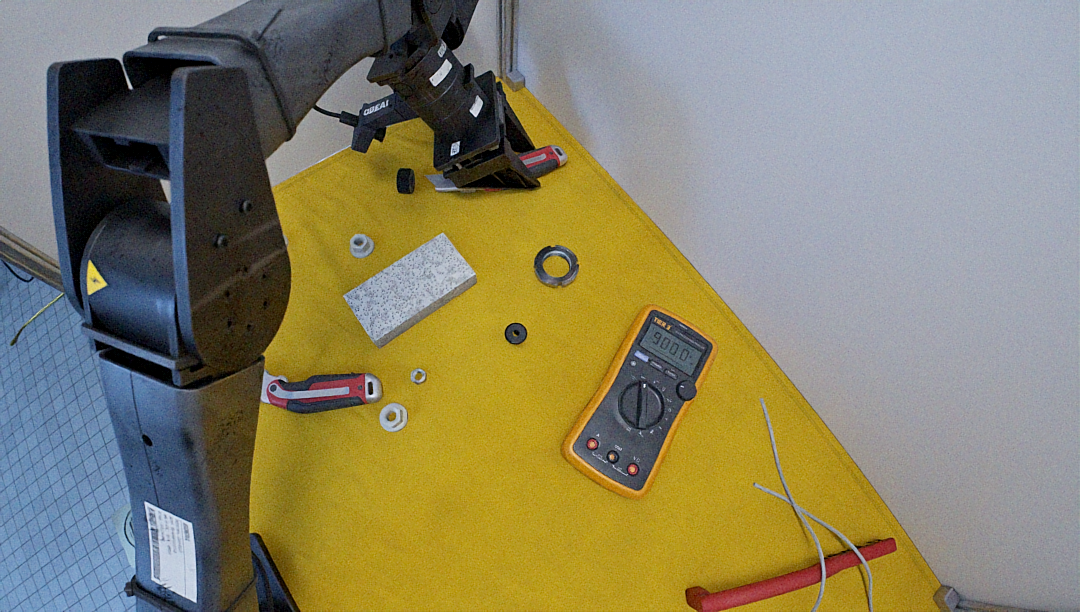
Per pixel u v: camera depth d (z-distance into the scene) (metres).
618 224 0.495
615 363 0.399
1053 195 0.162
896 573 0.361
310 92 0.194
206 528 0.185
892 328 0.296
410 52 0.336
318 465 0.386
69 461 1.055
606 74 0.423
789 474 0.399
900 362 0.303
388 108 0.401
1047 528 0.226
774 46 0.263
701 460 0.402
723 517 0.383
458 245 0.477
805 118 0.274
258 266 0.179
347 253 0.468
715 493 0.391
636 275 0.472
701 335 0.410
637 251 0.483
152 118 0.138
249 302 0.178
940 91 0.191
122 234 0.150
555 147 0.510
